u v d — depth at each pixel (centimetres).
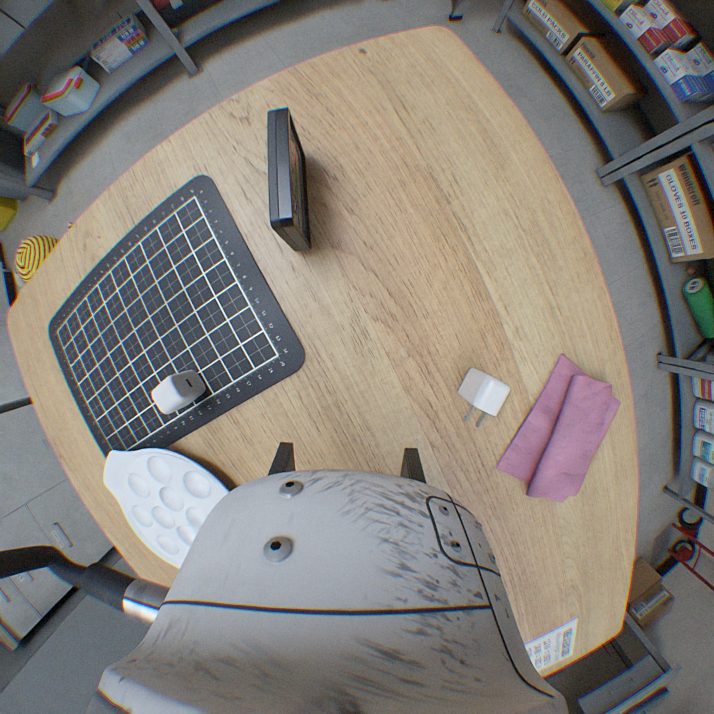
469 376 23.8
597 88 61.8
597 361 24.5
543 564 28.4
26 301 25.3
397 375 25.3
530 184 22.3
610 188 87.7
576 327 24.1
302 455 26.6
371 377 25.4
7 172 69.8
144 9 41.4
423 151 22.3
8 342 88.3
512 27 75.7
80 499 100.0
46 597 55.8
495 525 27.4
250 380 25.5
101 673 48.5
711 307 65.7
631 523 27.6
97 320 25.1
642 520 111.4
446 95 21.2
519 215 22.9
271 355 25.1
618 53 48.4
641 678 44.5
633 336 96.9
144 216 23.7
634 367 98.9
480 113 21.4
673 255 73.2
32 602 48.7
